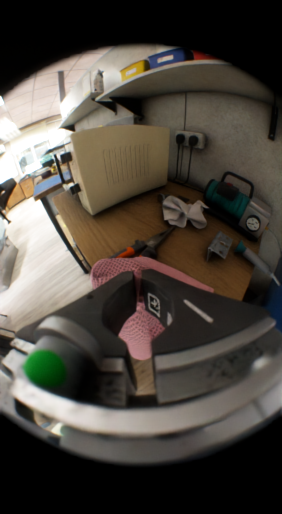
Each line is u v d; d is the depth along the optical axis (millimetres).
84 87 363
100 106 510
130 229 342
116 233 334
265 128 132
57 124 2294
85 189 293
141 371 691
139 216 379
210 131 303
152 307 77
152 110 375
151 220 365
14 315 866
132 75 127
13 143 1609
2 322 771
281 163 173
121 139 253
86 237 330
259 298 341
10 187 182
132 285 81
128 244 308
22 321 846
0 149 1297
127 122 459
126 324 130
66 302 1033
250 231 296
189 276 239
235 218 345
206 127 300
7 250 1207
